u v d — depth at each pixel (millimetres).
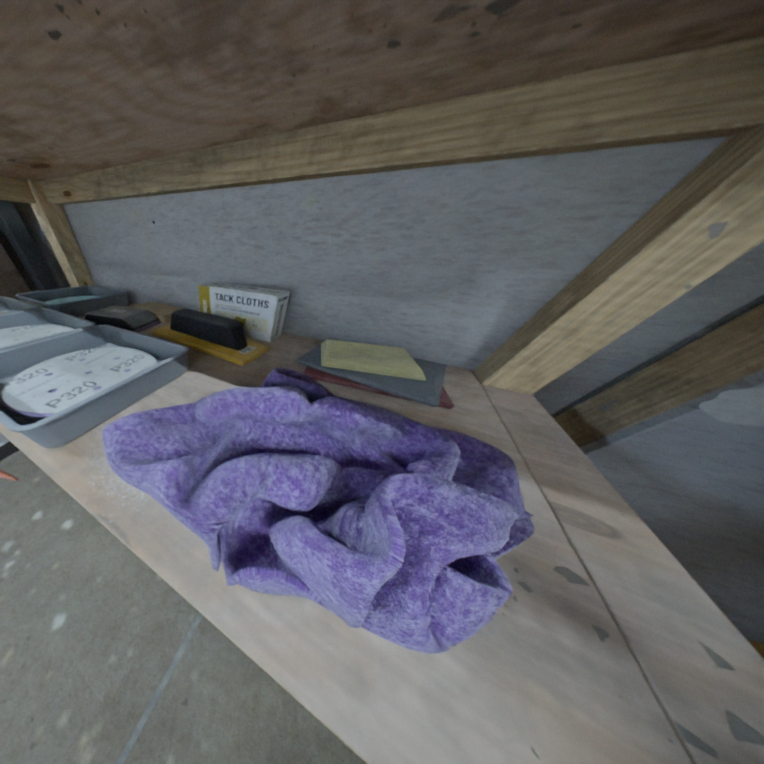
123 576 462
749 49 123
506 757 73
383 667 88
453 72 151
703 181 150
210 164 287
